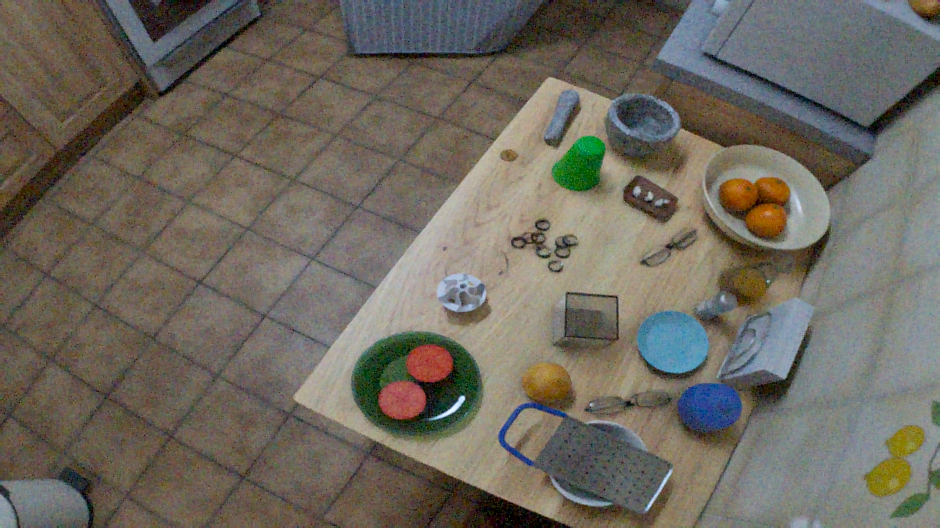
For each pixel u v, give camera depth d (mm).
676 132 896
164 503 1368
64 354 1522
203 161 1812
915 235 626
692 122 1033
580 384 810
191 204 1742
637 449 715
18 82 1340
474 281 831
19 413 1438
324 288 1643
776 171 942
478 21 1829
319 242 1702
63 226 1695
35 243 1666
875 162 844
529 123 1000
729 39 860
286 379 1529
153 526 1339
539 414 790
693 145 1000
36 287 1604
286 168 1808
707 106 972
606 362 825
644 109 954
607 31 2153
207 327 1579
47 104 1491
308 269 1665
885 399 520
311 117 1899
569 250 889
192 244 1685
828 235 898
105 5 1436
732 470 746
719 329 852
